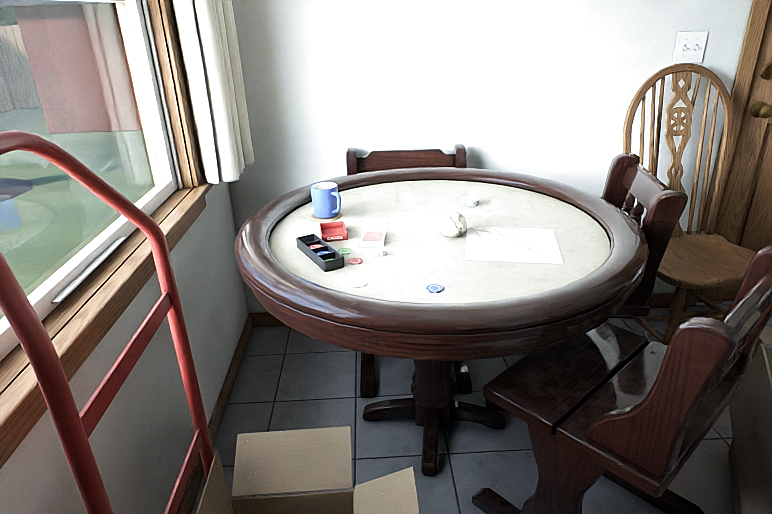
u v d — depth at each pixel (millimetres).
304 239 1485
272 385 2110
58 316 1022
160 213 1540
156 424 1389
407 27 2000
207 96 1700
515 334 1079
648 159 2259
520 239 1487
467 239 1497
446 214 1511
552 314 1087
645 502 1570
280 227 1624
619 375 1353
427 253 1422
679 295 1933
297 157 2186
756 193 2355
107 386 682
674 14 2025
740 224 2427
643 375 1350
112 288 1121
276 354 2305
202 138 1735
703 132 2116
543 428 1223
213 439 1823
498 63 2069
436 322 1062
